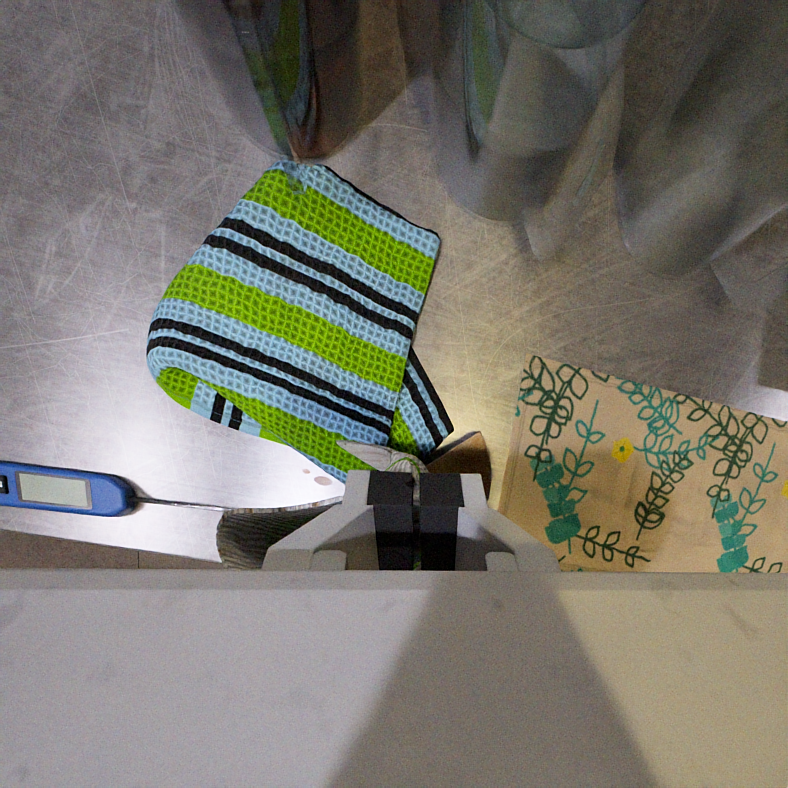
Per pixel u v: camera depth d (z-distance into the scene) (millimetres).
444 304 386
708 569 490
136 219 341
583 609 65
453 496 99
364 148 350
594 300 403
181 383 365
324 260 350
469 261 380
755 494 474
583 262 393
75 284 347
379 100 343
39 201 331
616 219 388
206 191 343
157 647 54
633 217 389
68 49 312
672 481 457
